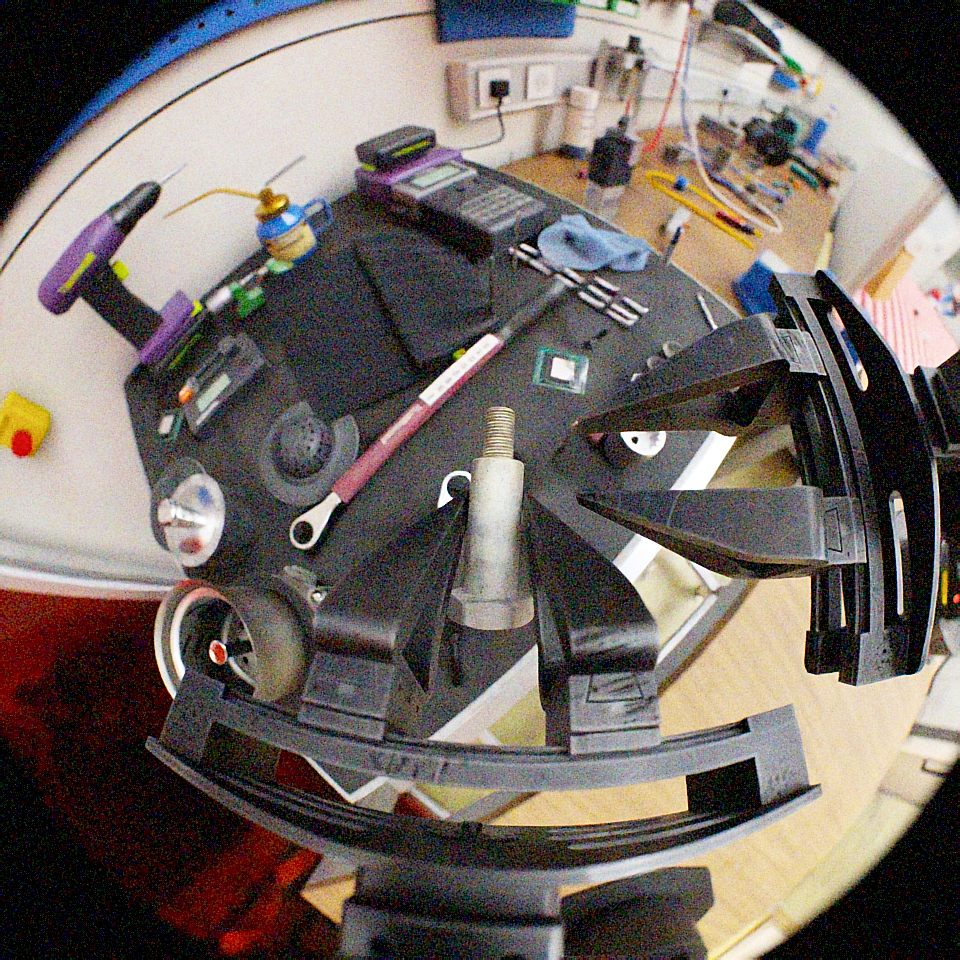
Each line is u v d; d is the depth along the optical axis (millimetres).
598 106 520
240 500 284
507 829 62
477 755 55
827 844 130
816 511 62
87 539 453
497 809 208
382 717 58
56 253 153
